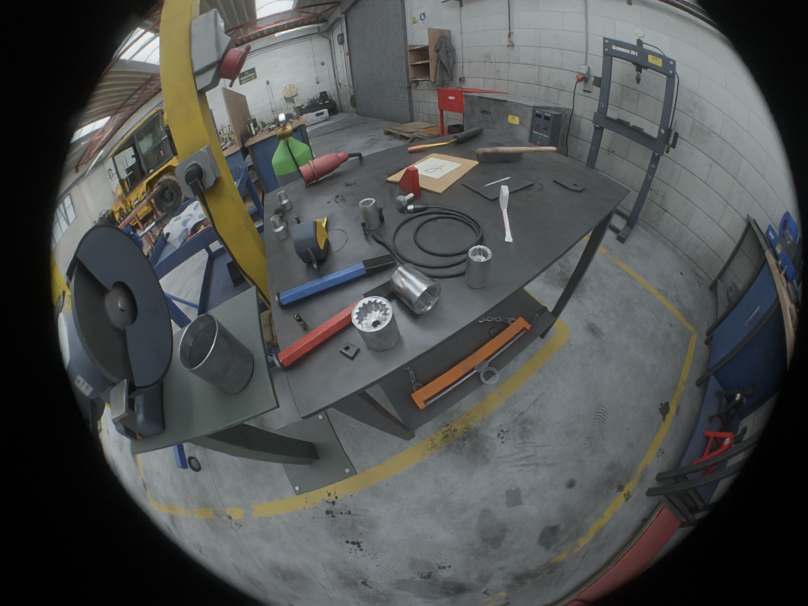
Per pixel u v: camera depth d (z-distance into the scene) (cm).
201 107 22.6
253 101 589.6
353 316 22.4
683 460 28.4
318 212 45.7
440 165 57.4
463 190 48.1
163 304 20.0
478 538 44.9
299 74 630.8
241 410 20.1
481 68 246.9
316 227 32.2
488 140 76.0
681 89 67.8
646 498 30.9
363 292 30.1
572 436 72.1
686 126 84.5
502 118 183.8
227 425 18.1
